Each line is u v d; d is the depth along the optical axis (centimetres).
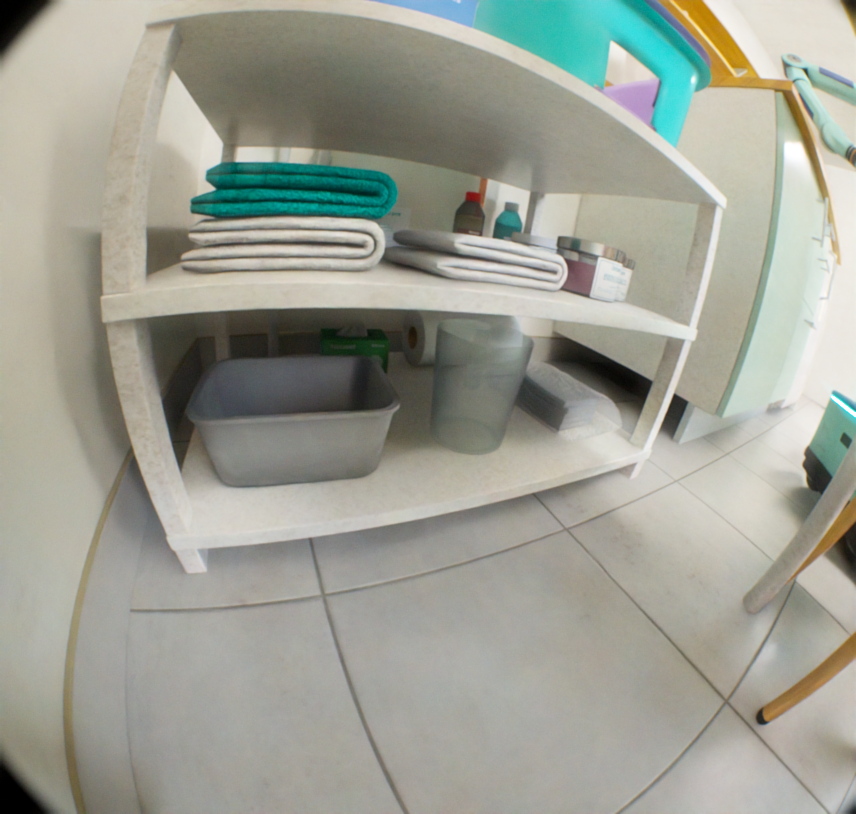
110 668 12.8
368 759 16.0
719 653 24.1
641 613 30.3
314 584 29.7
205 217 52.7
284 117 31.2
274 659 21.8
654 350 73.5
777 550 38.4
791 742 10.4
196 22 8.0
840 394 48.0
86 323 19.5
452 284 27.1
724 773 11.3
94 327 21.1
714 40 55.6
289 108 28.3
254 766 12.9
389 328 82.7
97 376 22.2
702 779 11.7
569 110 23.8
